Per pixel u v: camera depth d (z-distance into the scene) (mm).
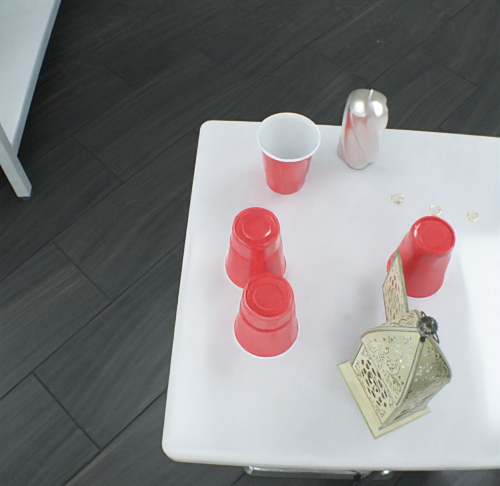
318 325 832
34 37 1952
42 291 1713
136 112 2065
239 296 856
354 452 741
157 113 2060
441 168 970
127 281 1728
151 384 1571
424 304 845
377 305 846
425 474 1435
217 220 922
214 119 2041
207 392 785
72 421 1518
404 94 2101
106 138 2006
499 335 818
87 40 2276
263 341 773
